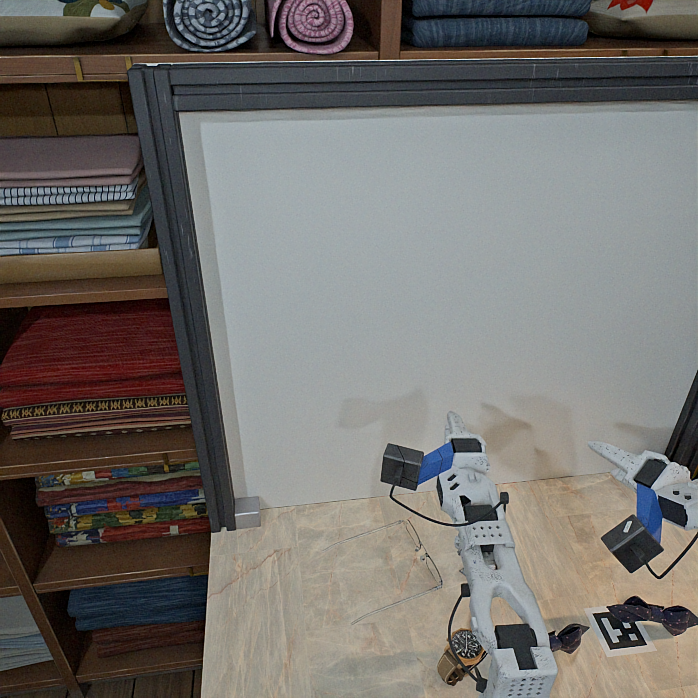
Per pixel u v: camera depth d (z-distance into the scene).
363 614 0.859
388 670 0.792
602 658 0.808
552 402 0.981
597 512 1.019
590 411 1.005
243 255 0.763
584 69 0.659
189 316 0.764
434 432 0.980
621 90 0.678
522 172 0.756
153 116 0.630
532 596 0.562
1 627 1.513
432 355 0.893
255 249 0.761
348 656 0.808
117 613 1.488
